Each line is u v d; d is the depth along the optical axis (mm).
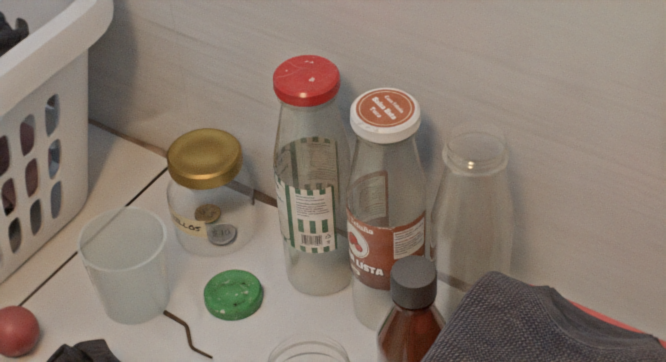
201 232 969
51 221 1001
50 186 974
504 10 756
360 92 883
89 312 956
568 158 804
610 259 842
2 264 967
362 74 870
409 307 775
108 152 1094
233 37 928
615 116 758
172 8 949
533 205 852
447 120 848
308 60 844
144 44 1002
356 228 855
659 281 827
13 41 877
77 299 966
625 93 742
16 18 1002
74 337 938
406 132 790
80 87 947
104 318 950
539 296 739
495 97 807
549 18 739
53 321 951
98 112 1111
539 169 826
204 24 939
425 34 808
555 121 790
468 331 698
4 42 871
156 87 1031
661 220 791
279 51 907
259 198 1040
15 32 880
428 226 936
